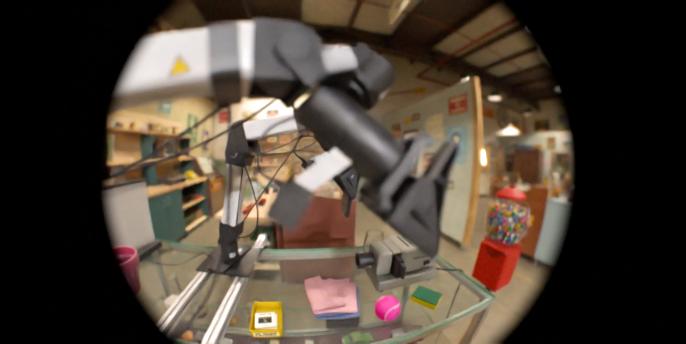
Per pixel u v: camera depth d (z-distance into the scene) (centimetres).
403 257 51.0
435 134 310.3
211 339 24.2
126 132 156.6
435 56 443.3
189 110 326.3
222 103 15.8
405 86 546.0
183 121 308.5
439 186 16.4
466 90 227.4
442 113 287.4
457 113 252.0
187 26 244.0
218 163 466.2
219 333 26.6
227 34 10.8
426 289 45.4
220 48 10.8
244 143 49.0
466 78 421.3
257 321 34.4
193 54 10.4
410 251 51.0
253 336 29.8
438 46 424.0
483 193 580.9
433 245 17.0
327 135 17.7
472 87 214.5
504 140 608.5
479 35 320.9
